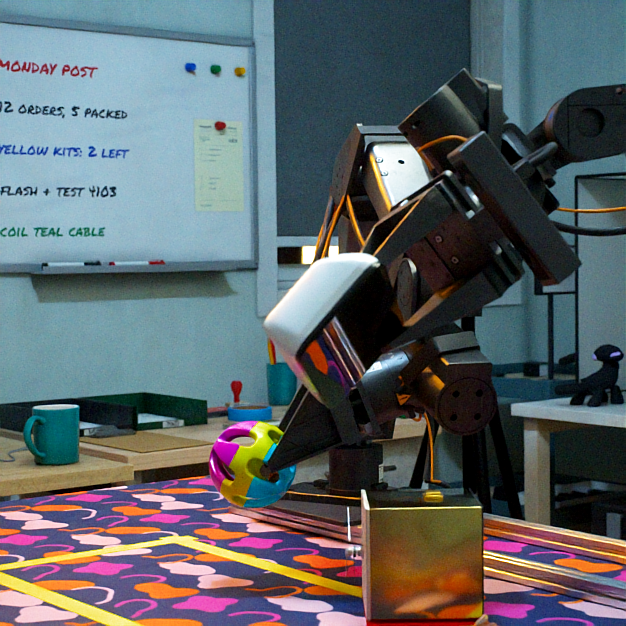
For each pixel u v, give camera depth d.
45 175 3.051
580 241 3.146
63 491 2.440
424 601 1.192
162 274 3.253
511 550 1.490
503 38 3.916
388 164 1.443
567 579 1.288
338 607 1.260
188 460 2.556
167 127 3.239
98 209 3.134
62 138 3.074
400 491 1.271
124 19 3.172
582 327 3.159
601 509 3.049
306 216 3.627
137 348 3.217
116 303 3.180
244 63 3.368
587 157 1.131
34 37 3.025
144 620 1.223
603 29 3.762
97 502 1.812
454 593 1.192
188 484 1.945
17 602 1.293
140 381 3.224
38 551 1.515
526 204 1.029
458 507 1.189
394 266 1.361
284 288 3.680
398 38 3.810
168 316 3.266
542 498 3.049
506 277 1.075
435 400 1.266
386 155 1.453
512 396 3.350
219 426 2.879
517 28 3.944
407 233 1.054
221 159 3.334
